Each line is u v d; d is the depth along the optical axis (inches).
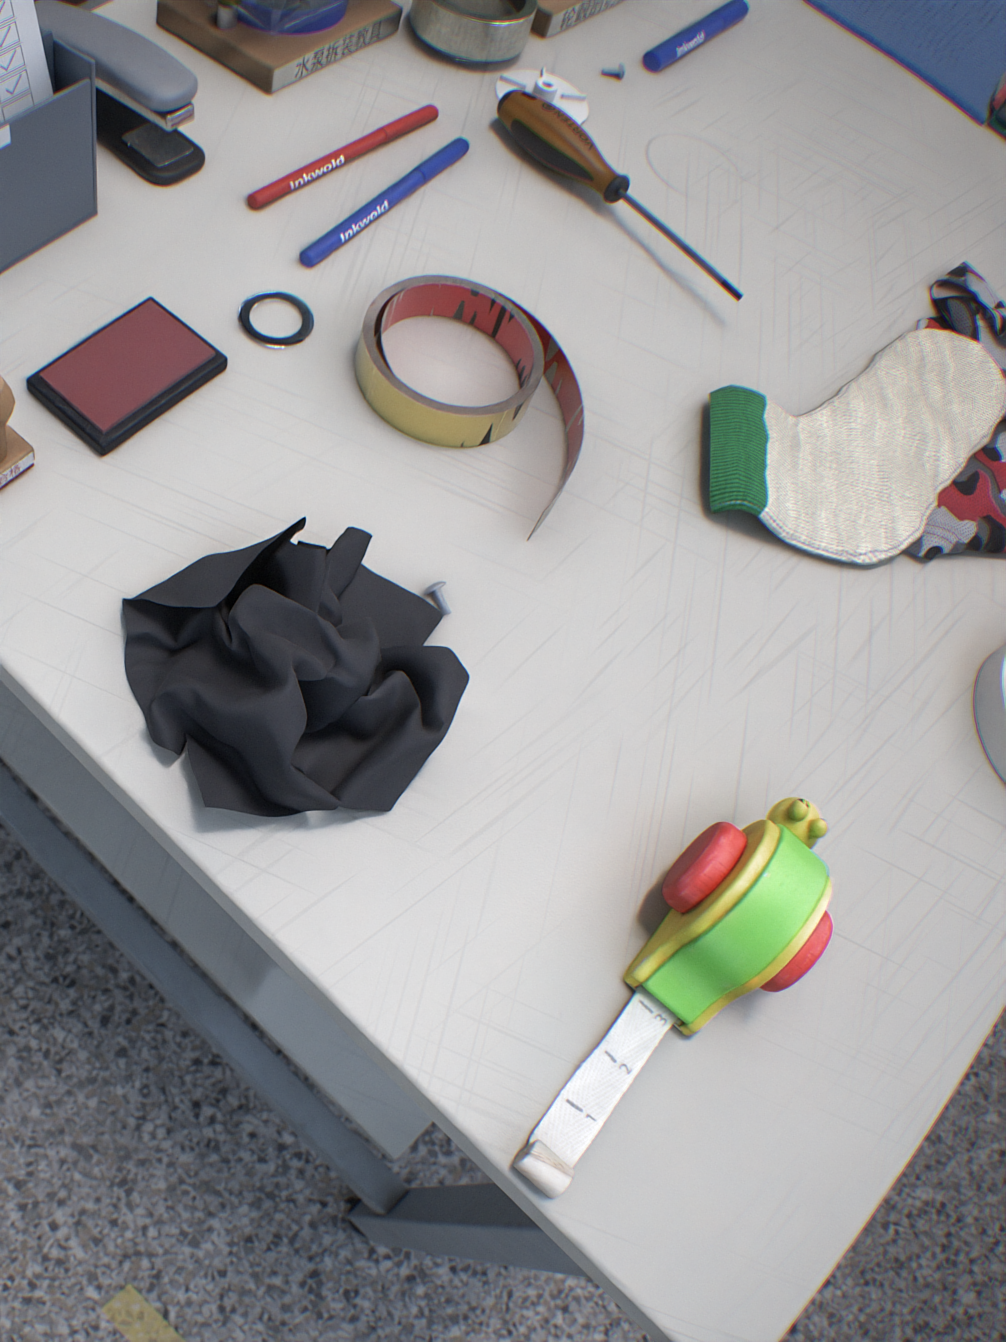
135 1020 46.64
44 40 18.70
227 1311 42.91
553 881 18.03
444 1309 43.24
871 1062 17.22
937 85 26.66
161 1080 45.88
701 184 24.02
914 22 27.86
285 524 19.98
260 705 16.42
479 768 18.62
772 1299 15.88
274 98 23.98
